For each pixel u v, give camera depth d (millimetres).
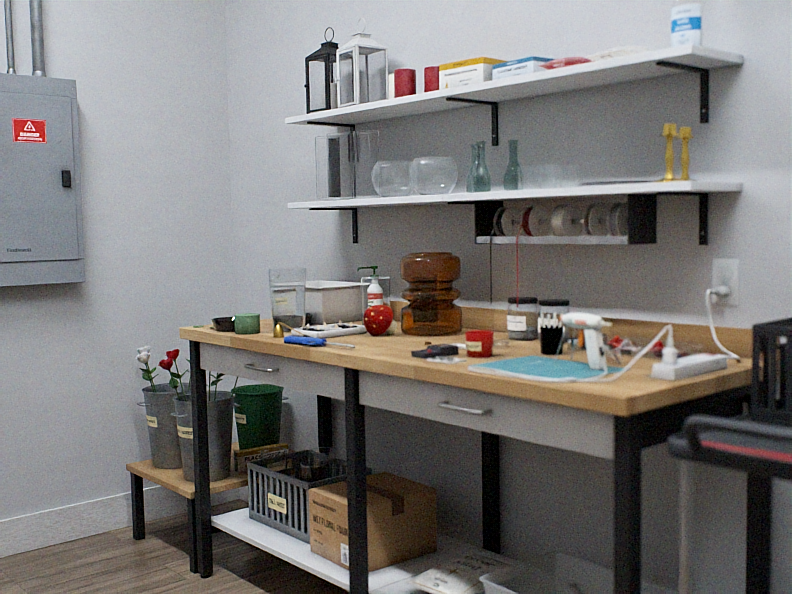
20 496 3399
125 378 3653
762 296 2129
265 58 3656
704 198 2216
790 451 1592
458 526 2976
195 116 3803
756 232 2130
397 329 2874
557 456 2636
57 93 3313
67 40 3433
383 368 2240
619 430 1752
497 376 1957
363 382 2380
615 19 2386
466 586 2383
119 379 3636
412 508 2714
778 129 2073
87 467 3566
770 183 2096
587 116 2475
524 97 2625
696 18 2069
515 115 2670
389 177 3122
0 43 3274
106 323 3589
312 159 3457
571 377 1916
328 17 3322
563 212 2384
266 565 3227
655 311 2353
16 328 3360
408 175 3047
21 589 3052
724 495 2239
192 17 3771
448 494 3003
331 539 2702
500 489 2820
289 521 2945
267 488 3040
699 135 2224
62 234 3345
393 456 3208
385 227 3156
